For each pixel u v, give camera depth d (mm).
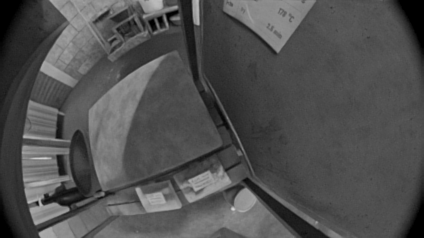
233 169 358
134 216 463
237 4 74
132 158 139
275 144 176
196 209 523
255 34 94
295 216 90
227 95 316
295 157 126
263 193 215
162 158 143
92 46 478
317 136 76
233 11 90
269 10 50
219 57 231
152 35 796
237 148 532
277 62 94
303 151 105
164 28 802
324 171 67
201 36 243
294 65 73
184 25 162
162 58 178
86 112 596
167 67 173
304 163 106
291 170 142
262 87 149
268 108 159
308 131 89
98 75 691
